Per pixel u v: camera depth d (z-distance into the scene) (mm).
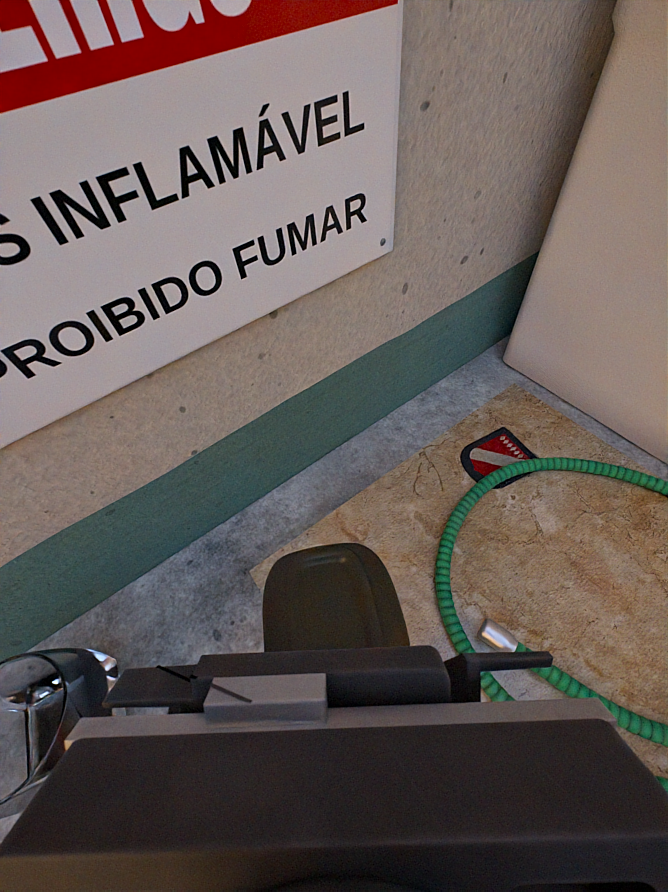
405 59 227
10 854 53
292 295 278
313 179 234
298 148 217
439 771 61
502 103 288
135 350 236
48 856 53
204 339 259
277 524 413
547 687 304
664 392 367
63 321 203
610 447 423
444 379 510
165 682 84
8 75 142
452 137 281
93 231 186
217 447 342
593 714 70
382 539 389
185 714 76
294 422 385
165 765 65
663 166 285
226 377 299
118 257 199
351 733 69
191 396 291
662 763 272
